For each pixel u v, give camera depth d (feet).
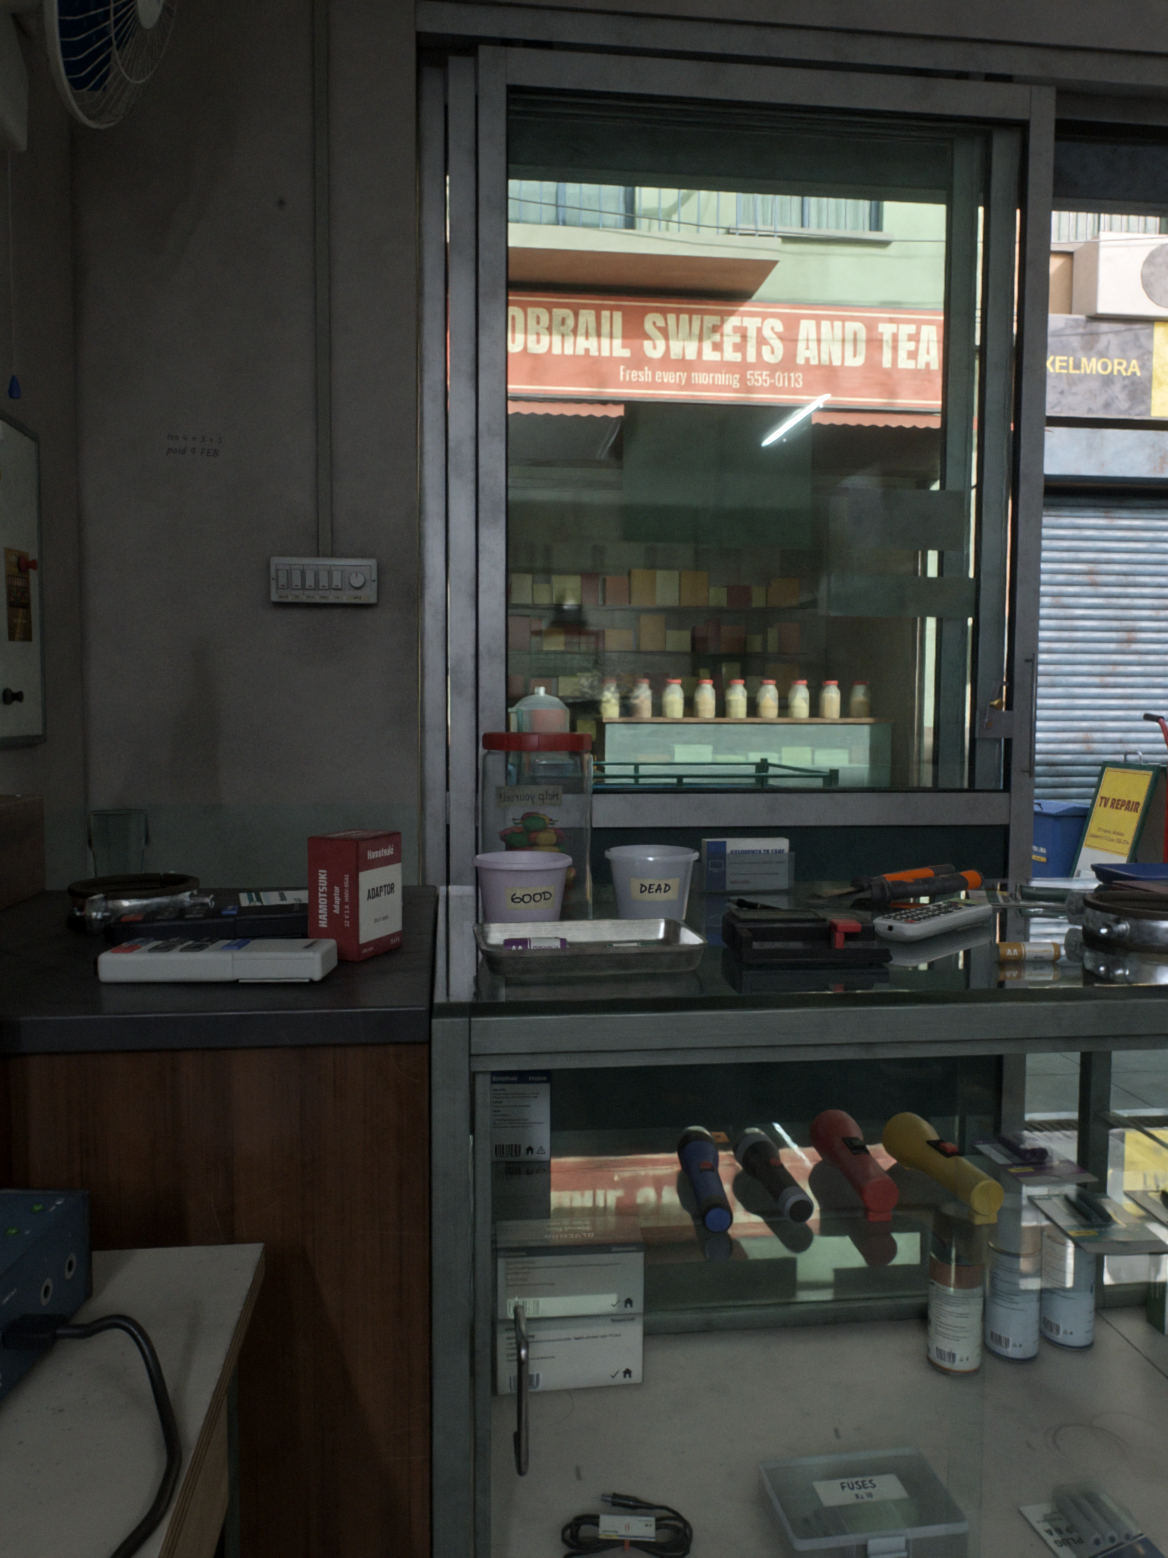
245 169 7.189
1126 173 8.776
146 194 7.130
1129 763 15.662
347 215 7.277
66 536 6.965
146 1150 2.357
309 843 2.803
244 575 7.343
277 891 3.836
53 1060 2.324
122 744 7.322
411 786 7.551
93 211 7.101
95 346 7.152
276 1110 2.382
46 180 6.631
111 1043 2.309
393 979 2.605
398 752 7.527
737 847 3.846
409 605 7.476
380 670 7.480
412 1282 2.439
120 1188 2.355
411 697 7.515
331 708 7.459
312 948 2.558
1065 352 23.097
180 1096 2.358
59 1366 1.747
